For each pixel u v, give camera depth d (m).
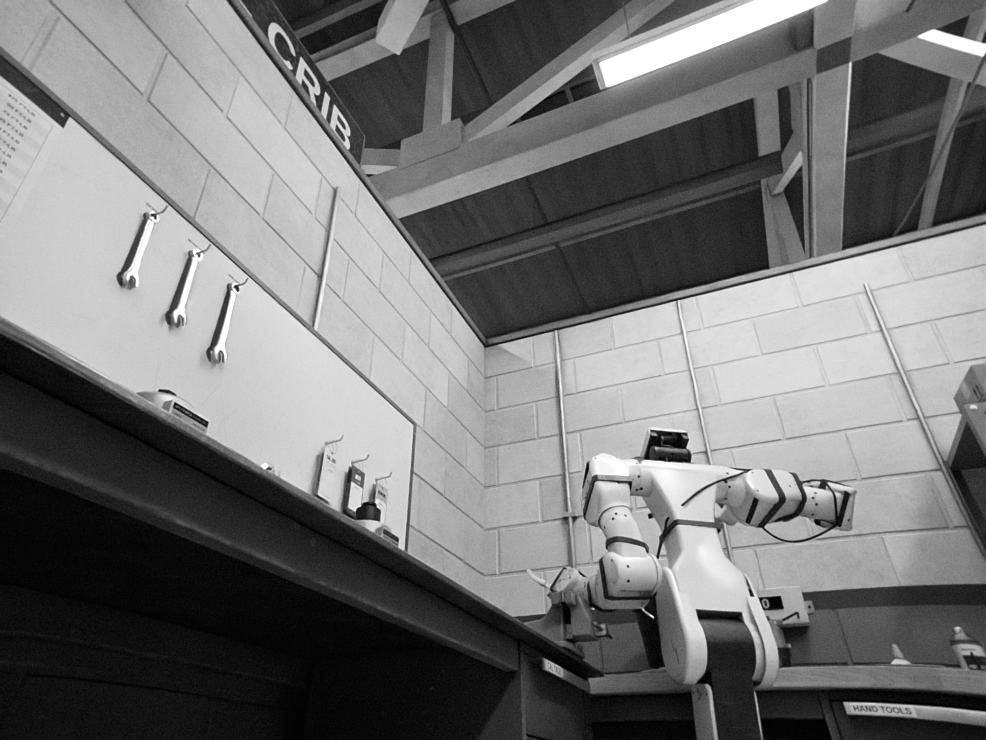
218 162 1.796
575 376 3.179
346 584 0.887
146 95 1.615
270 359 1.772
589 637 1.590
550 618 1.622
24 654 1.104
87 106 1.445
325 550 0.860
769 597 2.331
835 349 2.739
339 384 2.055
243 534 0.732
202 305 1.584
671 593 1.610
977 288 2.649
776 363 2.808
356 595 0.903
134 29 1.629
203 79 1.819
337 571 0.874
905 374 2.564
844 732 1.632
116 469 0.606
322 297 2.078
